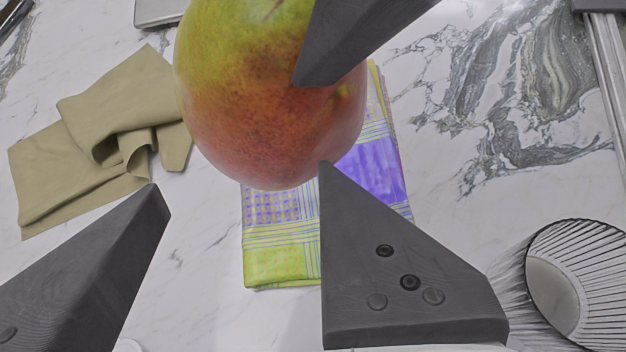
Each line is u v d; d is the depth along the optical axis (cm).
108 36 52.7
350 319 8.2
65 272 11.1
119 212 13.6
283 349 32.9
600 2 41.3
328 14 11.3
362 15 10.3
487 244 34.5
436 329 8.0
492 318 7.7
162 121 42.3
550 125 38.7
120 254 12.3
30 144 45.9
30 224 41.2
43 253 39.7
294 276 33.7
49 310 9.9
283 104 15.3
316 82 13.8
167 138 42.7
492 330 7.9
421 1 10.2
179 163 41.3
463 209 36.1
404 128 40.6
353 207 11.5
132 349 33.2
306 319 33.7
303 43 12.7
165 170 42.1
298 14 13.5
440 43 44.9
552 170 36.6
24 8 56.4
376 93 40.6
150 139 41.3
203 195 40.2
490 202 36.1
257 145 16.9
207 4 14.7
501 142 38.5
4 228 41.5
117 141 43.9
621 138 36.3
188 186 40.9
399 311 8.1
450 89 42.0
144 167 41.0
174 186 41.1
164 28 51.9
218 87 15.4
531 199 35.7
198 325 34.6
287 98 15.2
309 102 15.5
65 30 54.3
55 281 10.9
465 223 35.5
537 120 39.1
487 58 43.2
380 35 11.6
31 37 54.6
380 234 10.3
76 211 41.2
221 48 14.6
